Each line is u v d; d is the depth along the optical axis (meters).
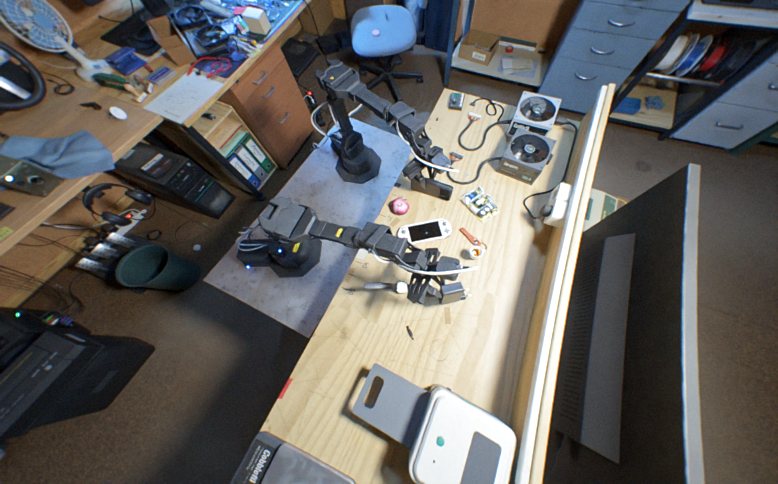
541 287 0.798
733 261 1.723
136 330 1.630
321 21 2.674
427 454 0.563
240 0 1.655
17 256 1.642
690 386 0.537
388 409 0.659
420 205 0.955
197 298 1.694
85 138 1.214
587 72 1.914
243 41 1.502
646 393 0.602
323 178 1.207
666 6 1.542
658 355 0.606
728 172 1.977
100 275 1.692
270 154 1.956
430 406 0.605
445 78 2.355
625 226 0.885
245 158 1.793
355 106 2.347
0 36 1.363
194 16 1.506
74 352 1.241
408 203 0.960
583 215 0.747
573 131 1.075
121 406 1.483
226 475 1.353
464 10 2.372
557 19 2.190
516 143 1.039
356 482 0.655
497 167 0.984
